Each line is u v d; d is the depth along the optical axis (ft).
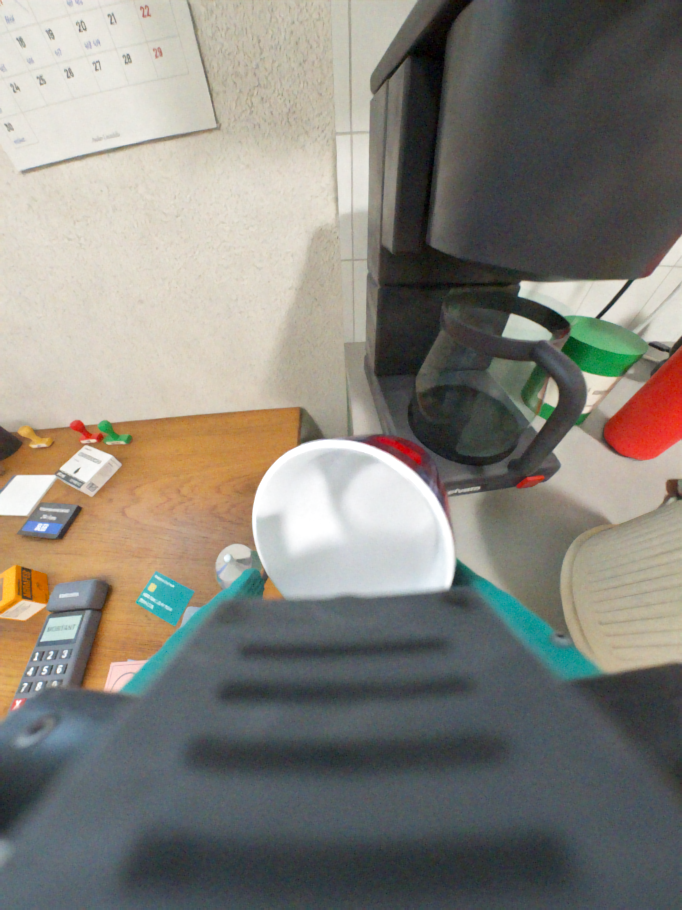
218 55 0.726
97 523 1.468
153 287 1.334
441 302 0.904
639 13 0.184
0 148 0.838
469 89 0.305
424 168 0.512
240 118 0.855
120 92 0.764
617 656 0.454
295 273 1.334
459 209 0.407
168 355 1.679
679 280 1.258
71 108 0.778
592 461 0.950
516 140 0.295
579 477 0.907
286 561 0.422
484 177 0.348
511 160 0.311
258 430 1.914
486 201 0.364
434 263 0.798
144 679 0.167
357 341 1.632
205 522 1.452
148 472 1.715
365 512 0.617
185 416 2.080
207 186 1.015
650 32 0.188
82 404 1.965
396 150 0.502
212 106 0.818
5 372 1.675
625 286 0.925
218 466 1.716
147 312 1.441
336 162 0.975
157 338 1.576
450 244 0.458
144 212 1.066
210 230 1.150
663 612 0.386
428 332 0.996
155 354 1.665
